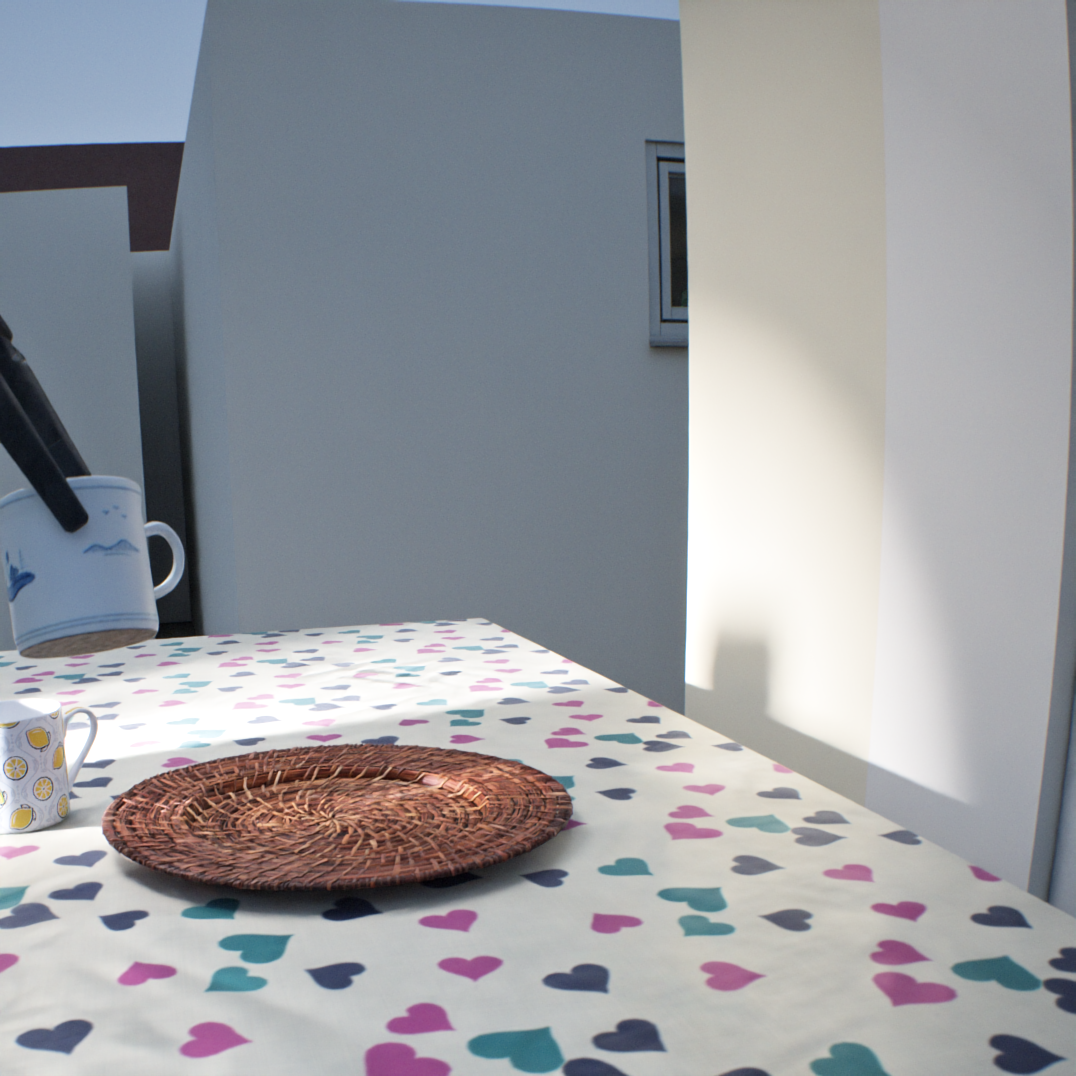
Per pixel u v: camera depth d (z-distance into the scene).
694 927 0.633
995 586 0.811
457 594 3.953
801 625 1.094
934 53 0.774
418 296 3.667
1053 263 0.701
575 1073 0.491
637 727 1.080
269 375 3.656
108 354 5.995
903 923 0.620
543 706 1.180
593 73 3.556
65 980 0.601
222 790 0.904
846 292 0.948
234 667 1.465
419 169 3.556
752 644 1.194
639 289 3.778
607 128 3.613
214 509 4.696
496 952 0.615
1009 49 0.696
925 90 0.794
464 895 0.695
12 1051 0.527
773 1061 0.489
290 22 3.363
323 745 0.988
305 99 3.439
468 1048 0.517
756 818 0.809
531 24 3.481
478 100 3.524
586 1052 0.508
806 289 1.009
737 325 1.144
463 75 3.495
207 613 5.967
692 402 1.266
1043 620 0.764
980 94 0.736
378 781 0.922
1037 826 0.791
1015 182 0.721
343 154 3.505
